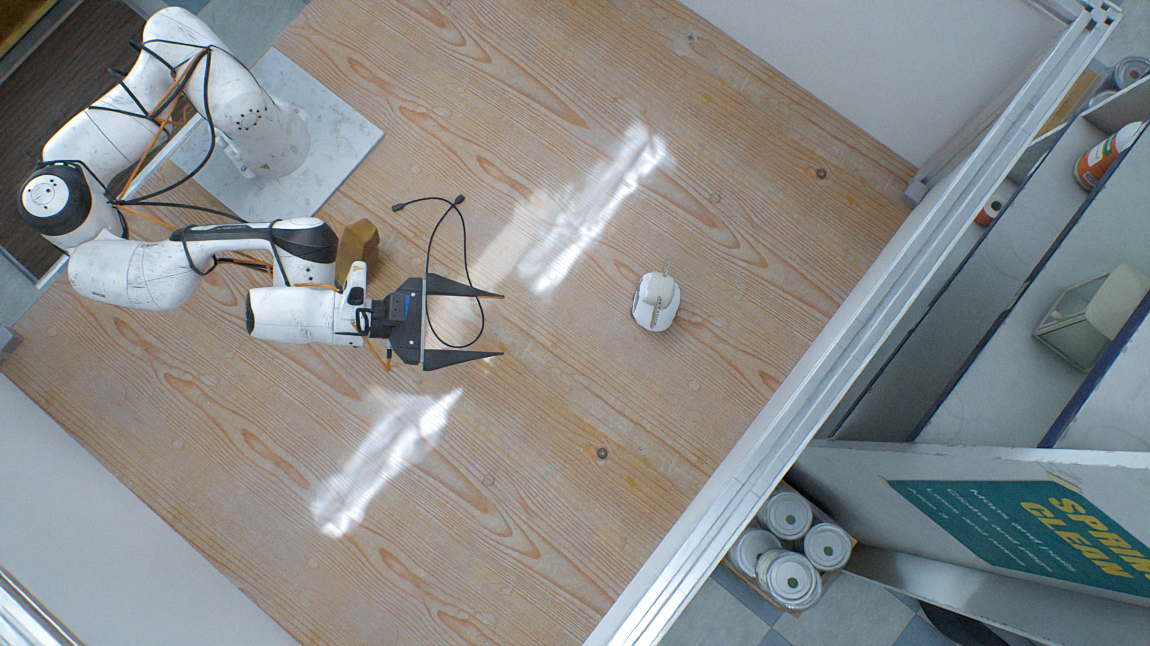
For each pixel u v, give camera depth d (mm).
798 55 1700
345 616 1609
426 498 1646
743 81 1793
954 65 1416
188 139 1787
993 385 1331
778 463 1014
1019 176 2089
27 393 1705
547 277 1723
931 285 2075
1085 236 1372
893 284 1052
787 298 1703
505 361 1693
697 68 1801
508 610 1603
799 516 1962
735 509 1009
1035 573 1373
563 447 1658
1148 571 1015
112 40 2859
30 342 1725
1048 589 1377
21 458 1445
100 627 1169
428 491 1649
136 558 1429
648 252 1728
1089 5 1118
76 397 1701
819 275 1710
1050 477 986
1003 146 1091
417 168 1774
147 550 1486
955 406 1326
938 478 1316
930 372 1686
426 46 1826
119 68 2839
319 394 1690
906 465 1383
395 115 1798
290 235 1307
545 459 1655
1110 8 1114
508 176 1766
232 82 1396
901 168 1748
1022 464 1019
